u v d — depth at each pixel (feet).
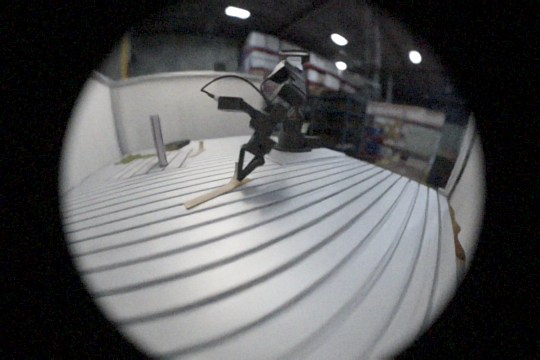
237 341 0.221
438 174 8.015
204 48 23.297
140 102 2.179
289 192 0.942
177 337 0.196
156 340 0.170
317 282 0.396
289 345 0.217
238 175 0.938
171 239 0.512
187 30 18.751
